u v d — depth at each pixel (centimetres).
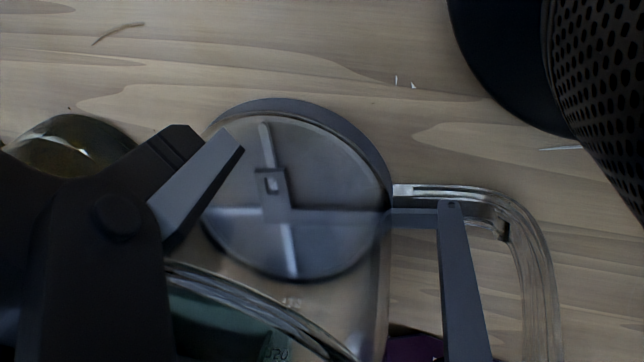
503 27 10.0
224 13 12.8
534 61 10.2
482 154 13.2
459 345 8.5
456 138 13.2
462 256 10.9
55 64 15.7
